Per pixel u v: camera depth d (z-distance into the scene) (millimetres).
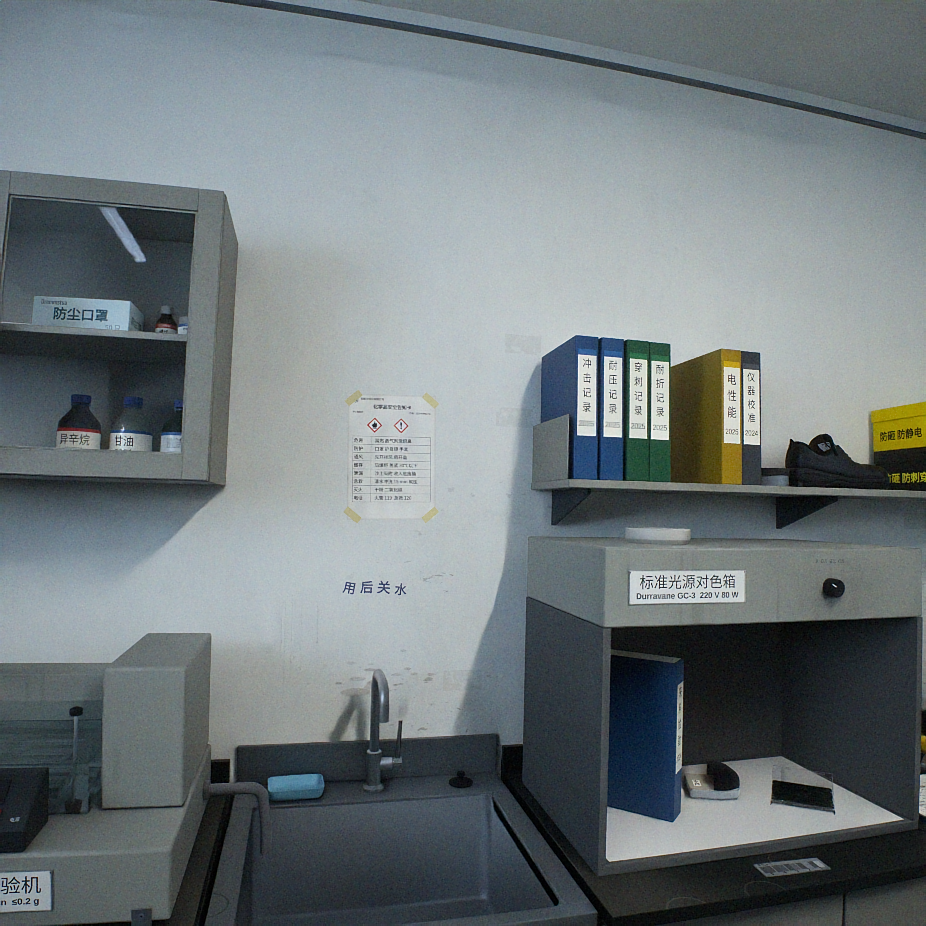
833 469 1727
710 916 1053
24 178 1185
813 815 1325
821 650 1569
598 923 1065
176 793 1071
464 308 1662
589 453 1455
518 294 1697
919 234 2018
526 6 1650
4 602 1390
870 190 1982
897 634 1361
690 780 1457
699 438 1615
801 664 1632
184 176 1523
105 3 1500
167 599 1467
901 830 1283
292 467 1546
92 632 1428
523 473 1674
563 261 1731
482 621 1629
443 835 1456
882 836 1268
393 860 1428
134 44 1511
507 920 1003
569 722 1283
